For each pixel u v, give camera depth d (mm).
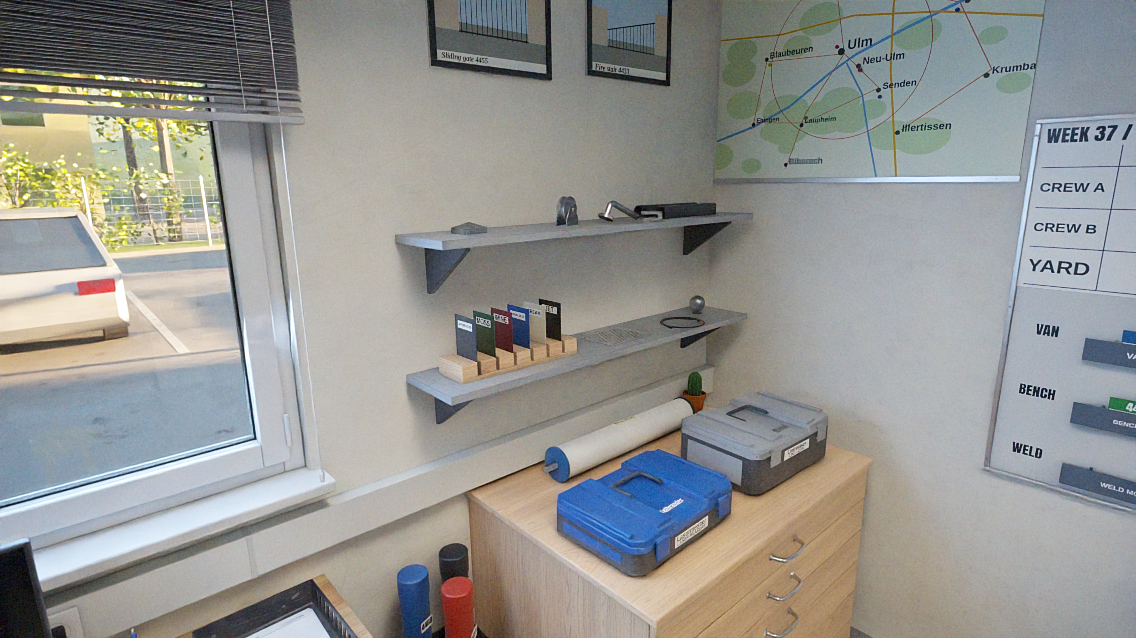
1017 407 1742
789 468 1818
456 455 1759
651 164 2152
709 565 1443
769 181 2211
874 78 1896
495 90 1676
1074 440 1654
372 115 1459
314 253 1419
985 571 1885
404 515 1640
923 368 1927
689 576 1404
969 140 1733
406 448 1669
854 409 2119
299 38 1325
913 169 1854
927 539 2002
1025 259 1672
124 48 1071
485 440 1849
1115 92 1492
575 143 1900
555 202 1884
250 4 1179
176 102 1135
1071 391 1642
